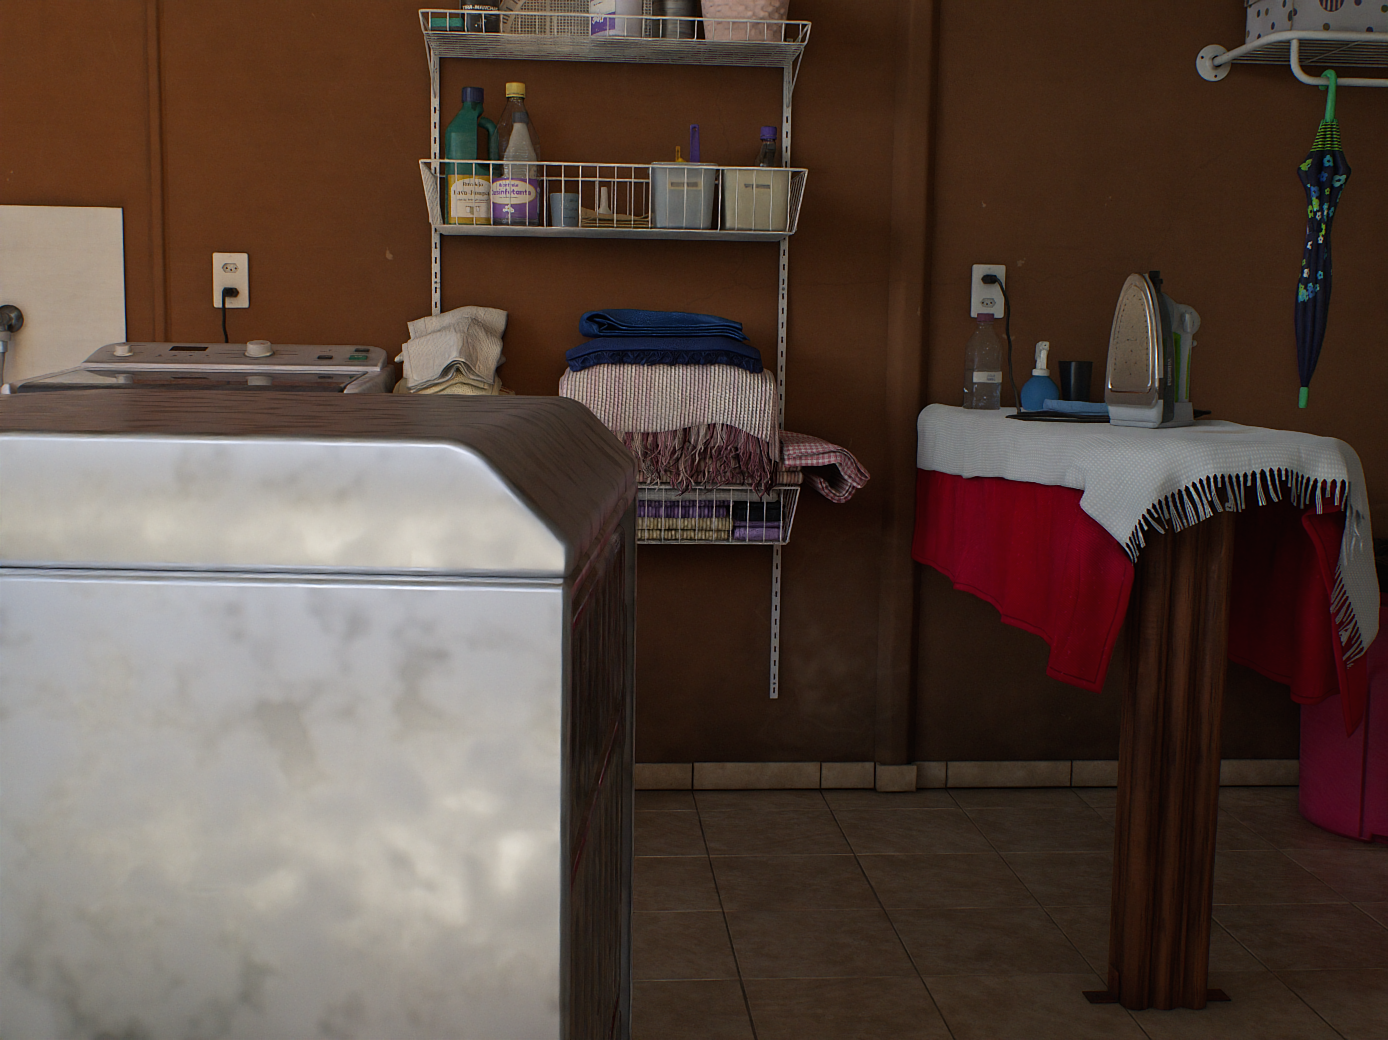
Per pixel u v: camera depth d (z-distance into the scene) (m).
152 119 3.236
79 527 1.001
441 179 3.308
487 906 1.011
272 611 0.990
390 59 3.269
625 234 3.221
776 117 3.345
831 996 2.421
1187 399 2.747
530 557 0.996
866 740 3.533
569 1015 1.028
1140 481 2.193
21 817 1.012
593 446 1.473
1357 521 2.244
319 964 1.019
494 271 3.340
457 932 1.014
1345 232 3.472
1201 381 3.489
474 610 0.987
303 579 0.991
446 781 1.001
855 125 3.360
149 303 3.293
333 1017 1.023
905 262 3.376
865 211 3.385
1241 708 3.592
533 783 1.000
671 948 2.603
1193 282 3.460
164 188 3.263
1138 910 2.366
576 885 1.144
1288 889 2.934
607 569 1.393
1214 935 2.698
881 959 2.571
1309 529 2.289
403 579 0.991
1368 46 3.225
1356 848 3.180
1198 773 2.352
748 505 3.139
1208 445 2.186
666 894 2.855
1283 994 2.456
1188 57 3.397
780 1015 2.350
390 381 3.197
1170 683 2.336
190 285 3.295
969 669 3.531
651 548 3.441
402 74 3.275
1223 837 3.239
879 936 2.670
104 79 3.230
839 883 2.927
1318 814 3.300
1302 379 3.179
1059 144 3.399
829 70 3.341
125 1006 1.026
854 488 3.165
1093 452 2.264
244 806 1.007
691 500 3.179
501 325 3.283
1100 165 3.412
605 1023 1.472
